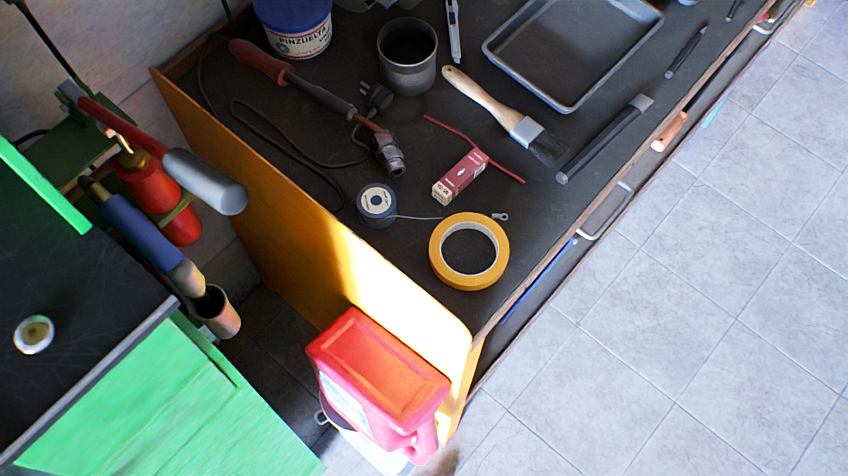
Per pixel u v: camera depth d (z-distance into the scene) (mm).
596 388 1795
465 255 1001
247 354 1821
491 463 1722
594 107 1100
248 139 1071
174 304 620
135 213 821
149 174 888
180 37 1093
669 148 1757
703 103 1810
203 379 777
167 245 824
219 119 1085
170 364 702
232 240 1624
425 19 1163
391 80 1082
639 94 1101
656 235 1962
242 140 1071
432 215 1025
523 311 1589
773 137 2089
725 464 1726
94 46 975
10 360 597
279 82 1054
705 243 1955
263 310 1867
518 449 1735
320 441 1738
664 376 1809
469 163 1029
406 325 1109
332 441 1738
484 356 1548
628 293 1895
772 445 1745
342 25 1157
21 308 615
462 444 1738
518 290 981
